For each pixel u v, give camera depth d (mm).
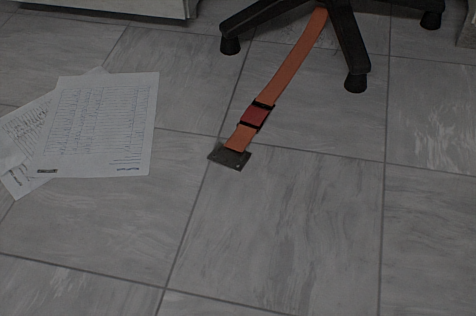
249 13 1005
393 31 1078
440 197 779
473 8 935
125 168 841
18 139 895
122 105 946
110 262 722
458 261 703
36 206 794
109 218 774
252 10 1008
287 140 872
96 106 947
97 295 688
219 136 884
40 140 890
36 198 805
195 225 760
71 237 753
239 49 1046
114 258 726
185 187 810
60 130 907
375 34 1073
